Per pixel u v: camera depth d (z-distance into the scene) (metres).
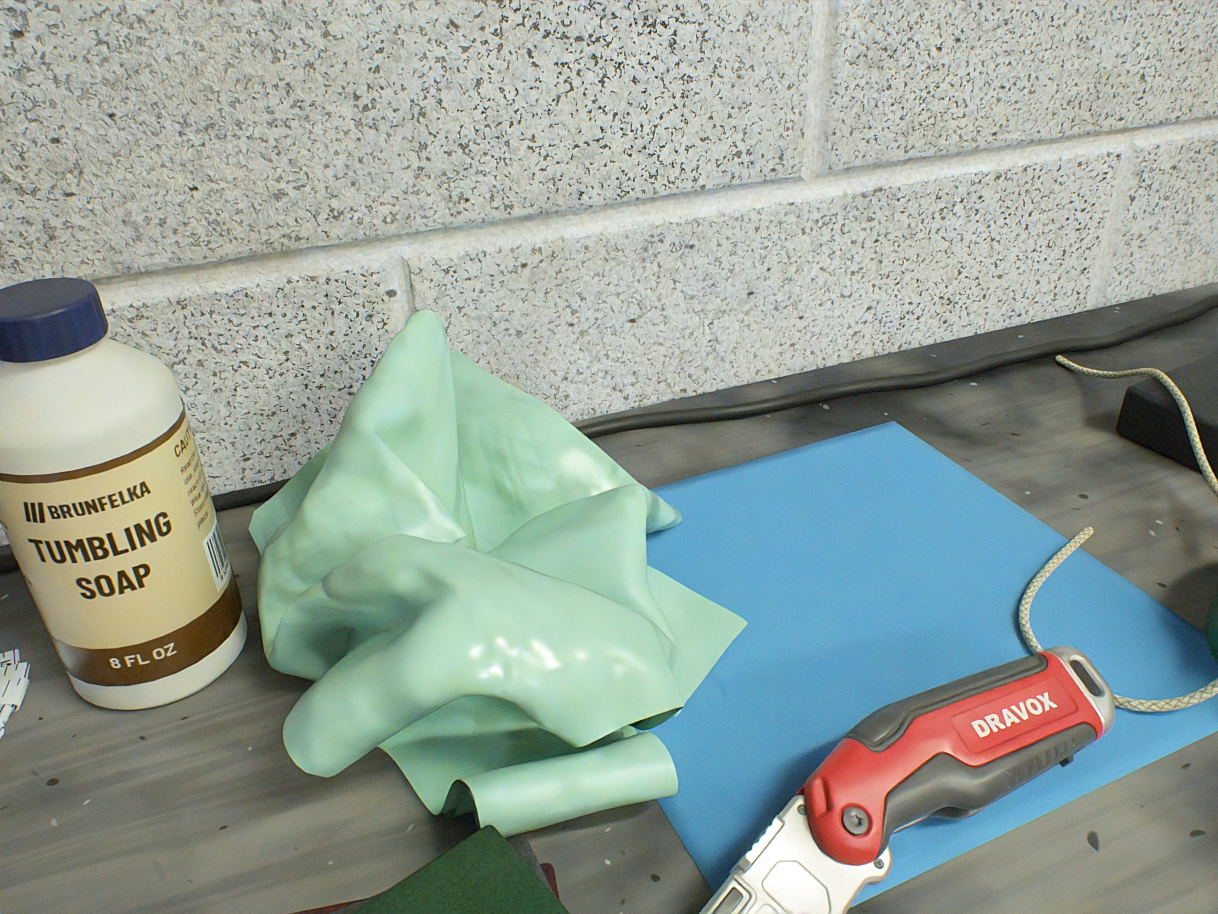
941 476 0.426
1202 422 0.414
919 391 0.494
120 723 0.316
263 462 0.441
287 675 0.333
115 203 0.368
